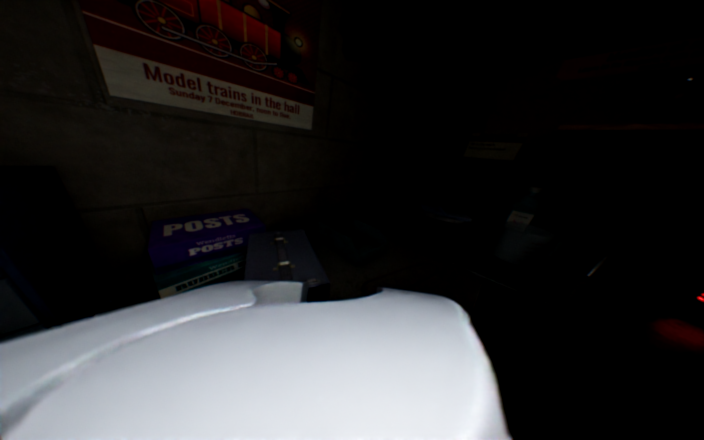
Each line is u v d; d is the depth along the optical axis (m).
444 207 0.902
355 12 0.445
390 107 0.682
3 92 0.205
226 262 0.305
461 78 0.878
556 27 0.659
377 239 0.473
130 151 0.286
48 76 0.218
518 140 0.781
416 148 0.965
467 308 0.313
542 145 0.737
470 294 0.346
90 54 0.231
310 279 0.203
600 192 0.661
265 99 0.384
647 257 0.368
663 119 0.472
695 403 0.271
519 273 0.429
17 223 0.161
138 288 0.291
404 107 0.743
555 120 0.701
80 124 0.246
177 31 0.270
